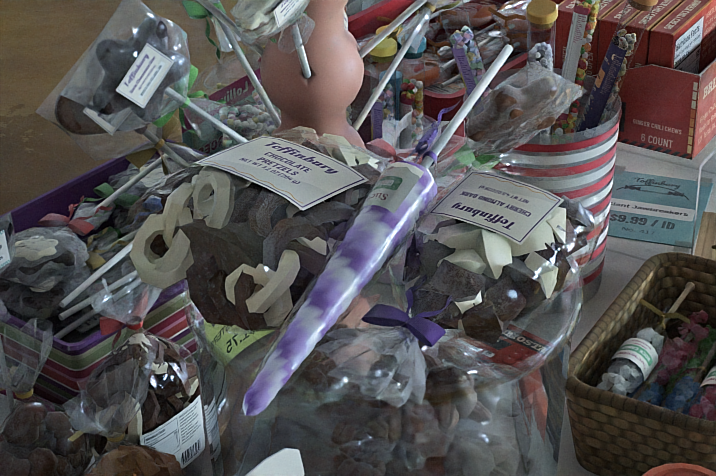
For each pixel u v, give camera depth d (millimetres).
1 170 3775
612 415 1064
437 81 1416
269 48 1015
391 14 1502
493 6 1516
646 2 1157
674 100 1267
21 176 3748
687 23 1268
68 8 4615
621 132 1306
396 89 1269
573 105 1276
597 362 1122
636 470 1083
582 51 1255
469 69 1207
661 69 1261
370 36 1436
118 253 1155
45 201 1250
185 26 4488
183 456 1069
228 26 1020
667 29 1257
